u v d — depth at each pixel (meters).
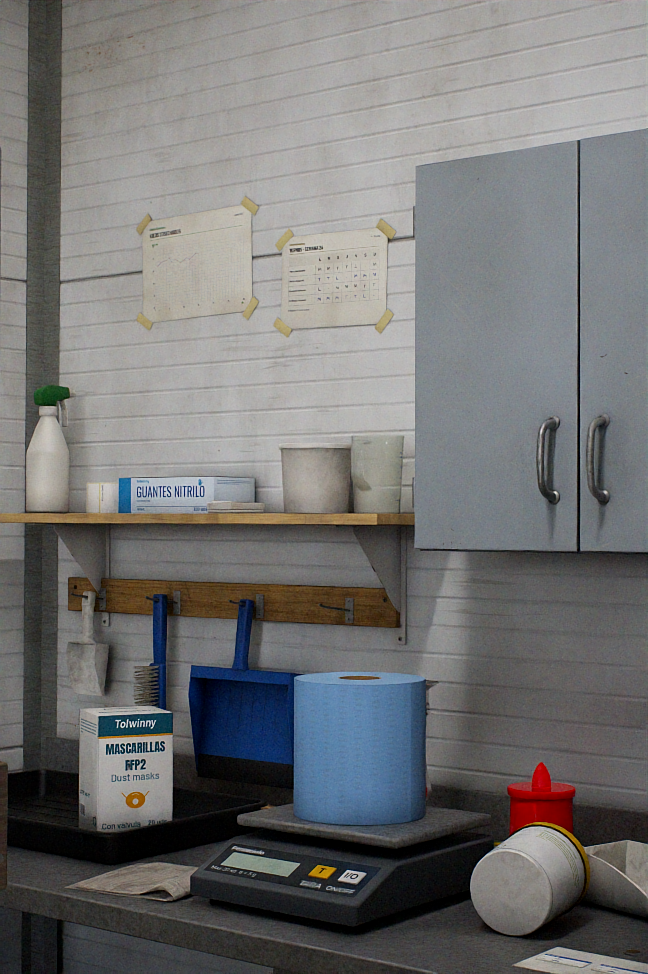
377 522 2.697
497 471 2.506
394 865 2.218
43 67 3.566
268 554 3.153
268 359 3.164
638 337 2.362
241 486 3.115
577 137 2.750
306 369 3.103
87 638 3.360
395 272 2.978
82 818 2.842
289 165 3.139
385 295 2.989
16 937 3.482
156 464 3.344
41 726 3.538
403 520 2.755
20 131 3.514
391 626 2.946
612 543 2.382
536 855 2.151
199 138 3.286
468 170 2.549
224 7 3.251
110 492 3.237
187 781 3.252
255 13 3.200
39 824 2.659
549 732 2.761
